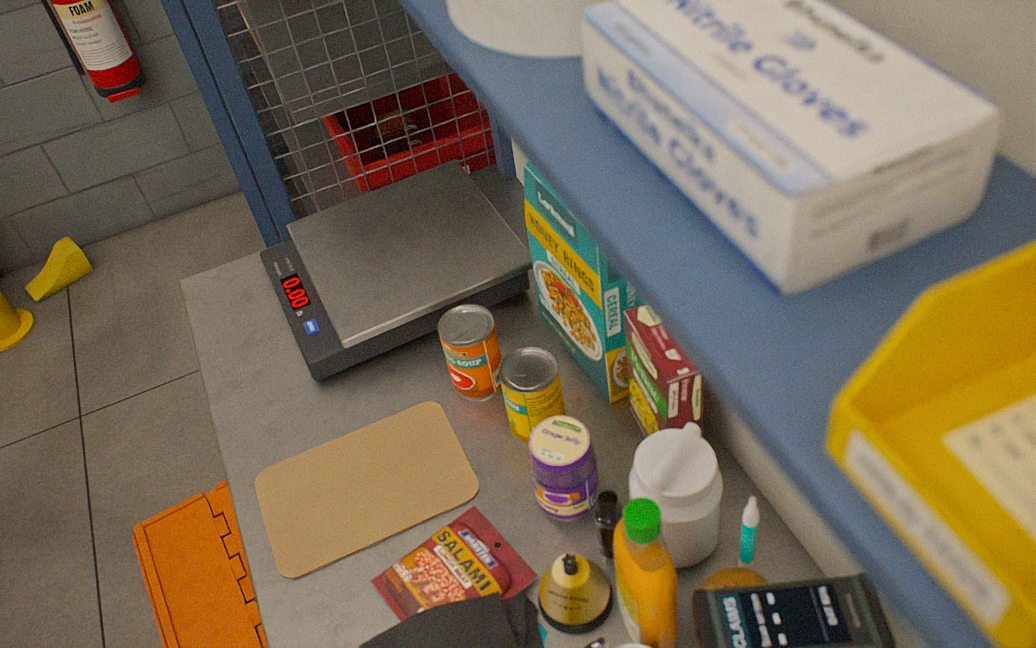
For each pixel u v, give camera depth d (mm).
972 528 346
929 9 542
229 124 1590
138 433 2464
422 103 2363
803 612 818
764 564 1009
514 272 1301
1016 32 490
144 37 2746
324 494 1147
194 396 2534
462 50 661
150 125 2924
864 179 413
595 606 969
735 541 1033
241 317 1407
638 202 514
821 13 507
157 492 2315
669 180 515
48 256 3065
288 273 1389
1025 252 347
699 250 480
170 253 3004
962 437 374
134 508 2289
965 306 350
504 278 1300
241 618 1741
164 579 1824
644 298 478
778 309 443
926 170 427
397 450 1181
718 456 1116
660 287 464
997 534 343
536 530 1077
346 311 1281
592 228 515
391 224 1405
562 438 1019
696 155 471
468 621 967
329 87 1667
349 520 1115
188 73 2869
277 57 1774
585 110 586
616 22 529
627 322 1048
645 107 507
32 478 2402
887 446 343
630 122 534
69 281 2951
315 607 1044
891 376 362
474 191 1437
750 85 466
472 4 642
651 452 962
